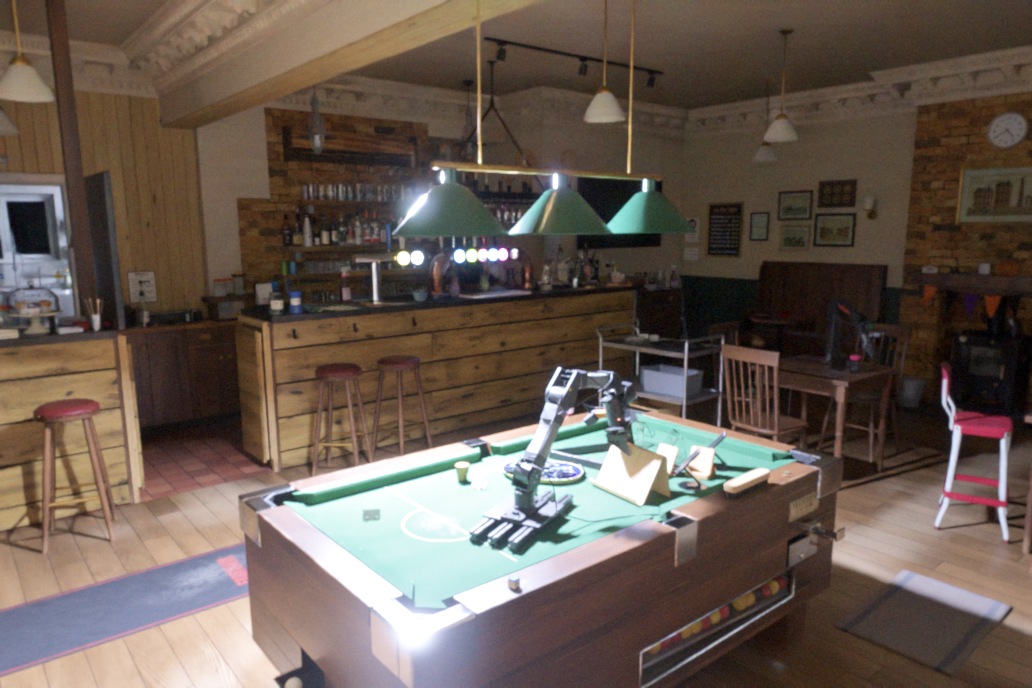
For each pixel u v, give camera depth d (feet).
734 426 15.044
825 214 25.271
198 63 16.134
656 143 28.609
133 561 12.042
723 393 17.391
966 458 17.013
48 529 13.351
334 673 6.199
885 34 17.155
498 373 20.198
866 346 15.340
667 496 7.934
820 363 16.287
